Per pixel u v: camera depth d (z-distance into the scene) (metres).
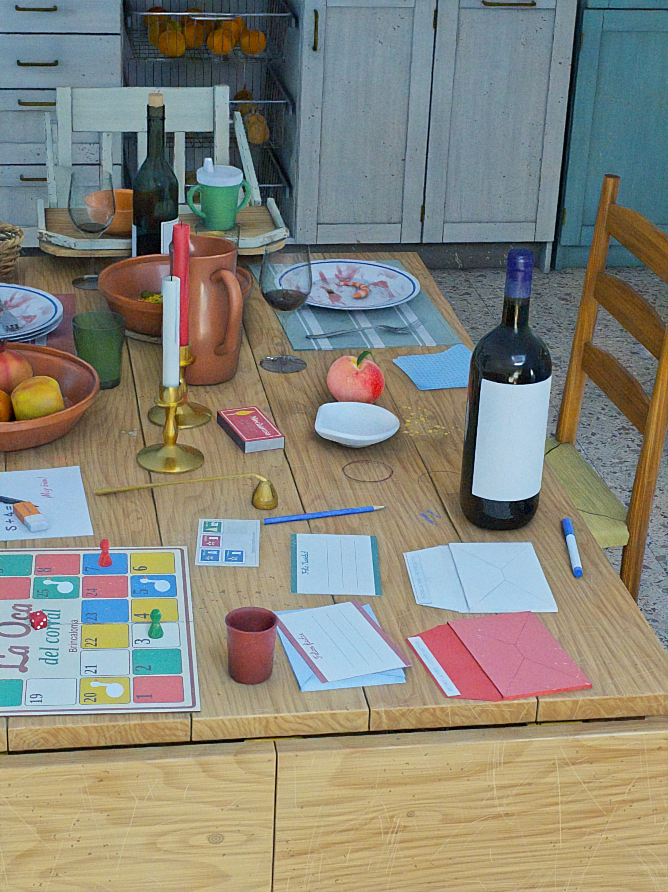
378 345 2.839
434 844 1.965
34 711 1.877
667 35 5.245
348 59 5.104
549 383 2.229
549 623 2.090
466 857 1.979
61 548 2.197
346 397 2.587
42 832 1.877
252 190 3.342
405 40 5.108
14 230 3.049
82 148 5.079
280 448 2.486
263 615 1.959
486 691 1.952
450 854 1.974
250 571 2.171
